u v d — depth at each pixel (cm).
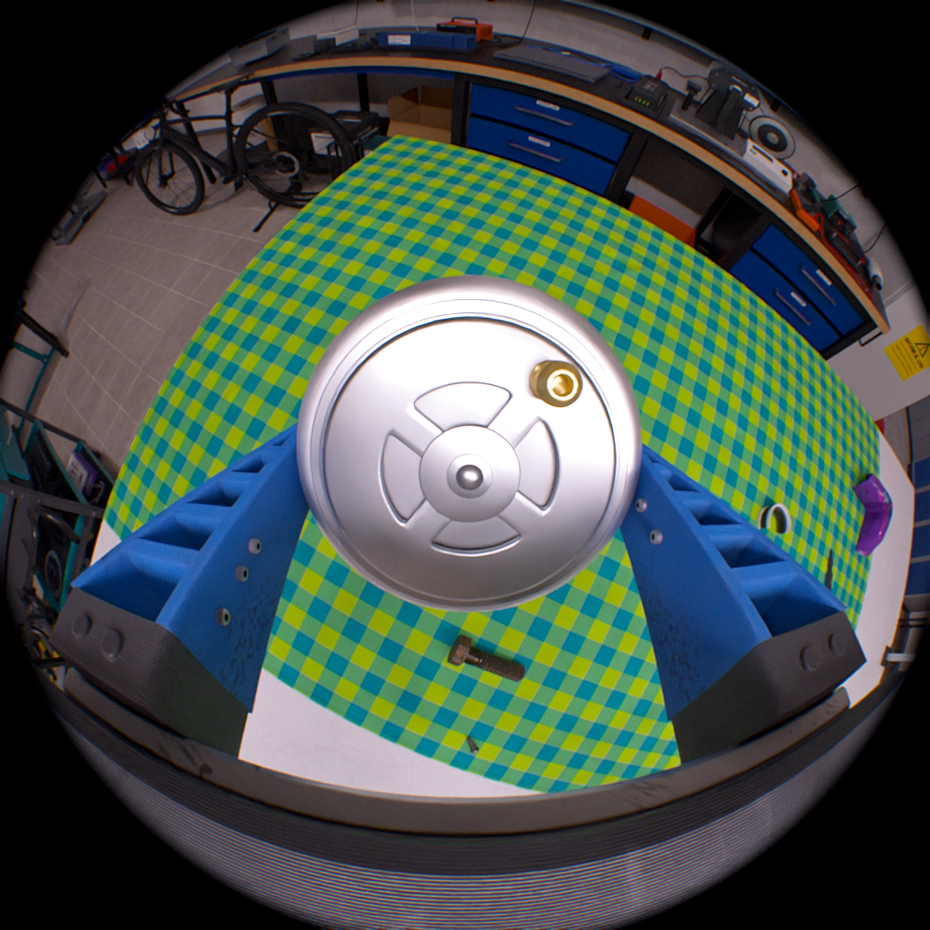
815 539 51.2
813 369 59.8
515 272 56.7
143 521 44.3
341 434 6.9
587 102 64.8
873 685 44.2
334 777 39.0
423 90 120.4
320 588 45.0
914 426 154.8
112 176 150.6
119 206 158.3
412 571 7.8
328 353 7.2
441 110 130.9
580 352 6.8
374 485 7.2
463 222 58.7
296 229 56.8
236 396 49.5
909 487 58.2
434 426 6.9
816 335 91.7
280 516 7.3
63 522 53.5
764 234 75.7
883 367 86.6
